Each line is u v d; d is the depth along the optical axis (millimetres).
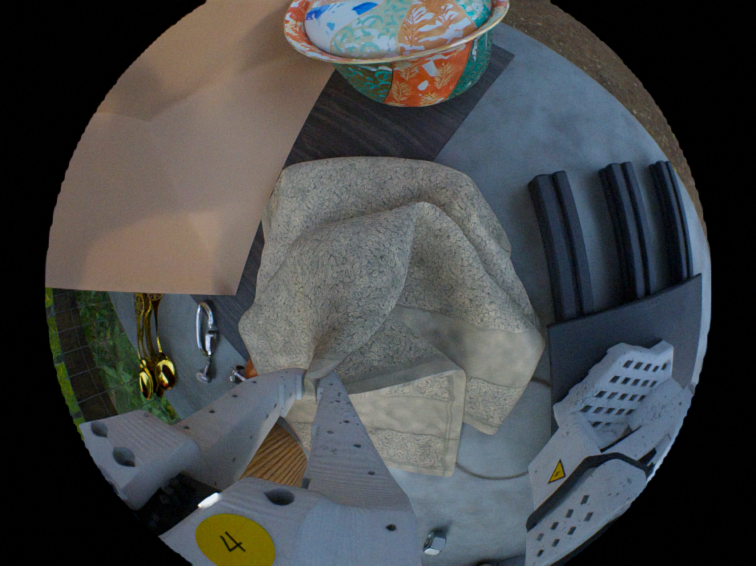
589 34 556
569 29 620
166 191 146
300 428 196
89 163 78
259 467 156
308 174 155
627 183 111
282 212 162
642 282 113
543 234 141
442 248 140
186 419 55
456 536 193
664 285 121
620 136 118
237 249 199
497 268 142
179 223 159
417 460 187
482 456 176
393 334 137
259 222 199
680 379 97
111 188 102
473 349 147
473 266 132
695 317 90
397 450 191
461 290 137
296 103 167
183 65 98
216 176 165
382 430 191
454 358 158
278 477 162
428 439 182
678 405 64
